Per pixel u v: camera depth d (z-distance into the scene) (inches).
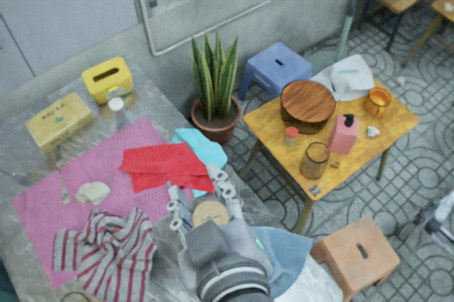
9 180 39.41
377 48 93.05
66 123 41.72
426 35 79.74
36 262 34.48
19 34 41.99
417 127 79.35
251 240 13.11
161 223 37.01
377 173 70.48
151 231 36.34
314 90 54.10
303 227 60.51
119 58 45.68
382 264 52.27
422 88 85.77
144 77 47.53
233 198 15.91
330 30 92.46
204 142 41.17
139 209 36.38
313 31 87.48
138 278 33.77
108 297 32.40
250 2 65.87
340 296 32.99
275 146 53.12
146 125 43.38
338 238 54.64
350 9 70.51
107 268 33.64
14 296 48.83
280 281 32.78
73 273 34.00
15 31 41.35
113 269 34.21
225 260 12.50
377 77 87.34
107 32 50.96
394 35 87.54
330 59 87.99
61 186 39.06
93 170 40.15
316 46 92.79
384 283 61.20
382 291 60.46
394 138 53.94
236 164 74.27
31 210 37.46
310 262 34.84
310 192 49.26
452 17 70.95
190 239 13.17
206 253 12.44
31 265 34.29
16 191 38.68
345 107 57.01
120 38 53.31
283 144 53.30
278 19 75.10
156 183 39.16
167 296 33.12
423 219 59.87
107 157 41.06
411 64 90.20
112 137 42.50
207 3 59.44
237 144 76.76
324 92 53.92
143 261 34.11
